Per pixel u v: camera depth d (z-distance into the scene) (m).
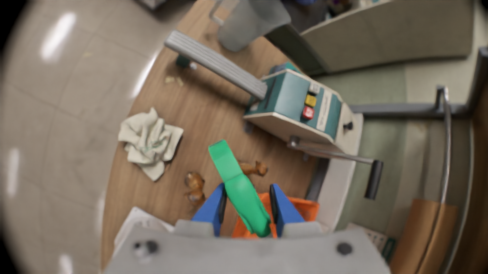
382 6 0.320
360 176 0.551
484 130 0.145
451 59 0.292
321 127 0.358
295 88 0.359
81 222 0.702
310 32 0.595
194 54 0.283
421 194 0.342
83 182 0.733
